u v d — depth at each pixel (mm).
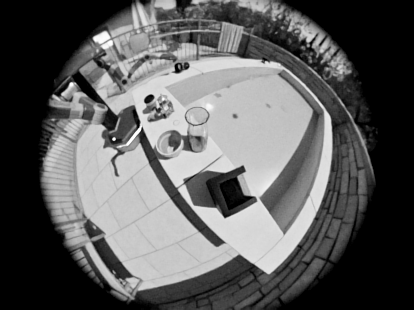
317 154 616
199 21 668
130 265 454
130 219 718
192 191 403
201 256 667
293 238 320
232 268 603
